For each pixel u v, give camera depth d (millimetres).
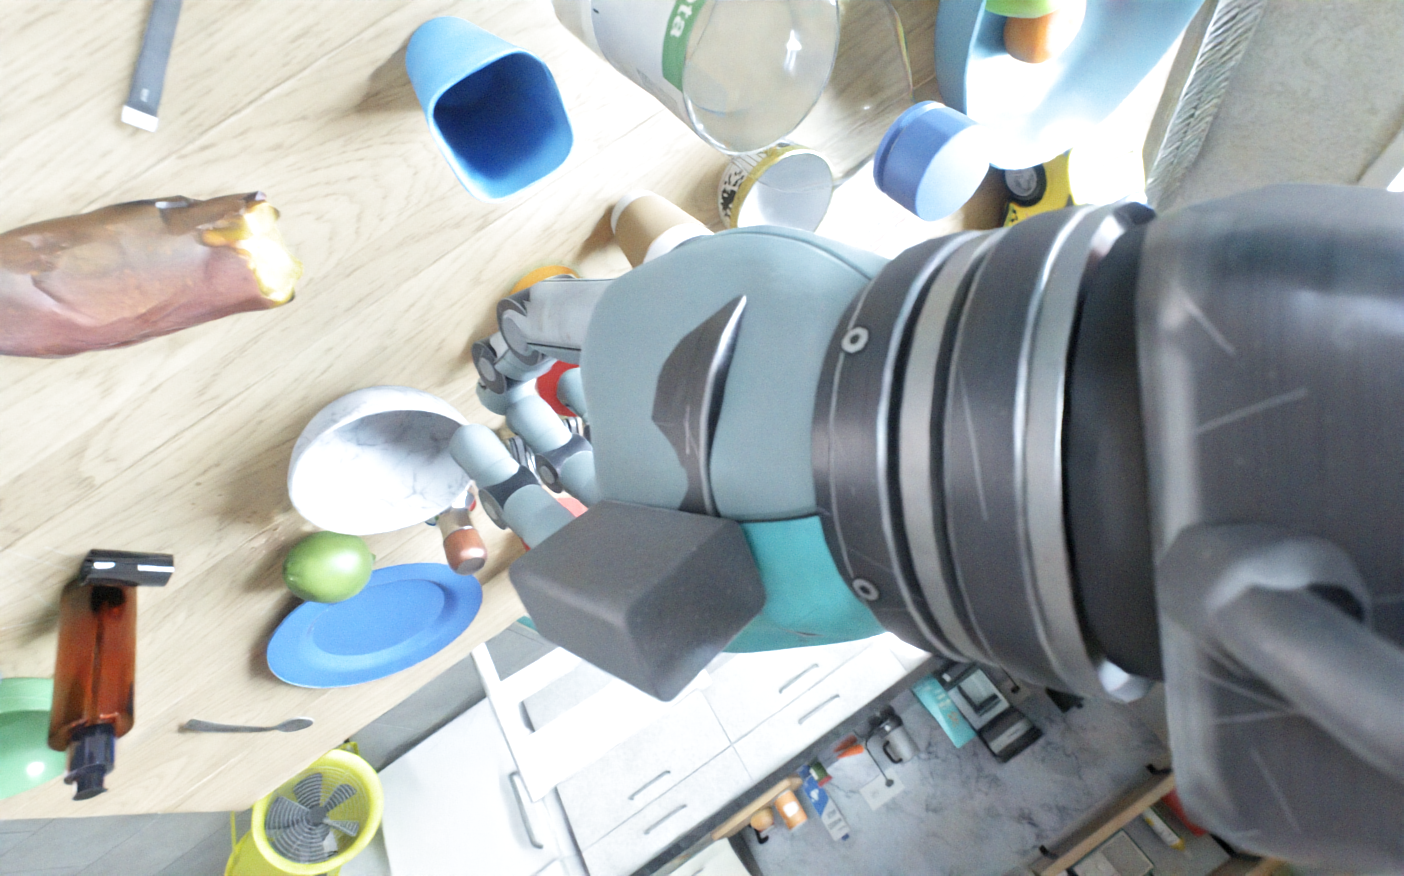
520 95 353
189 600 529
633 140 452
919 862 2371
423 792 2364
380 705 800
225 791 753
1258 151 867
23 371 358
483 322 492
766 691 2294
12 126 291
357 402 423
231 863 2102
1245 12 729
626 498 102
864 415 71
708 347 91
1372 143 759
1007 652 68
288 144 348
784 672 2309
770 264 93
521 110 355
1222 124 885
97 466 415
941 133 195
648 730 2346
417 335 470
